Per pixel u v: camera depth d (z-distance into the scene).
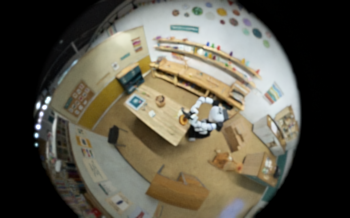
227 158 1.220
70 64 4.439
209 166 1.806
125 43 1.875
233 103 1.756
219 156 1.834
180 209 1.250
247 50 0.789
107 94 2.582
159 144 2.241
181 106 1.731
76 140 0.853
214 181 1.564
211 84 2.072
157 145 2.232
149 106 1.805
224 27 0.727
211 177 1.643
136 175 1.670
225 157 1.301
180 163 1.954
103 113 2.820
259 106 1.474
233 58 1.176
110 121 2.727
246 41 0.621
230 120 2.315
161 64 2.631
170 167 1.929
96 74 1.775
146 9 0.958
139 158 2.092
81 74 1.293
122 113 2.826
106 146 1.791
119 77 2.309
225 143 2.019
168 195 0.898
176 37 1.764
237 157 1.737
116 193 0.698
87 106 2.004
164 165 1.966
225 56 1.400
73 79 1.110
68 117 1.364
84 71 1.335
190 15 0.877
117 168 1.369
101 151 1.405
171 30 1.583
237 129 1.588
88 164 0.748
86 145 1.061
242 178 1.333
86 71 1.398
